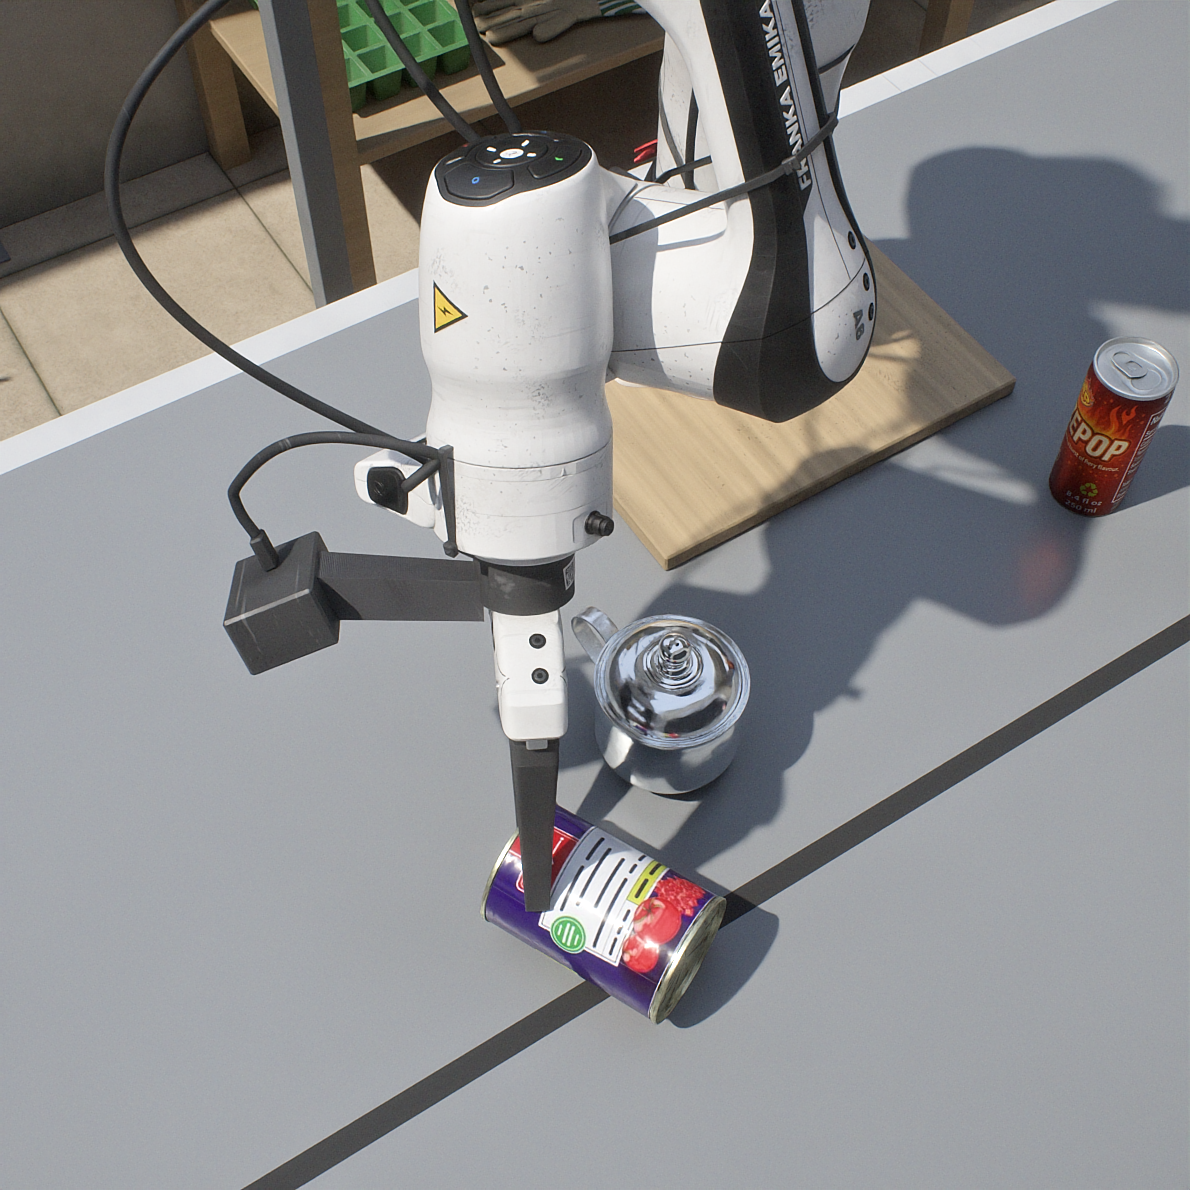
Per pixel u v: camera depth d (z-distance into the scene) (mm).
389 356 1144
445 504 712
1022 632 1006
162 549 1041
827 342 696
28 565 1033
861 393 1104
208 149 2446
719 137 651
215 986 867
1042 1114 828
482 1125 824
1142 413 972
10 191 2308
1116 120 1304
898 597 1021
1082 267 1201
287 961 875
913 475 1081
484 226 649
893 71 1345
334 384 1128
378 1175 809
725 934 886
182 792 937
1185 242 1218
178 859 911
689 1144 818
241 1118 825
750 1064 843
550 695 726
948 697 977
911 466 1086
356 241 2066
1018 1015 859
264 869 908
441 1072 840
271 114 2464
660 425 1086
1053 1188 806
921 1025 856
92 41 2209
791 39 646
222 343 663
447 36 2083
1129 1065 844
